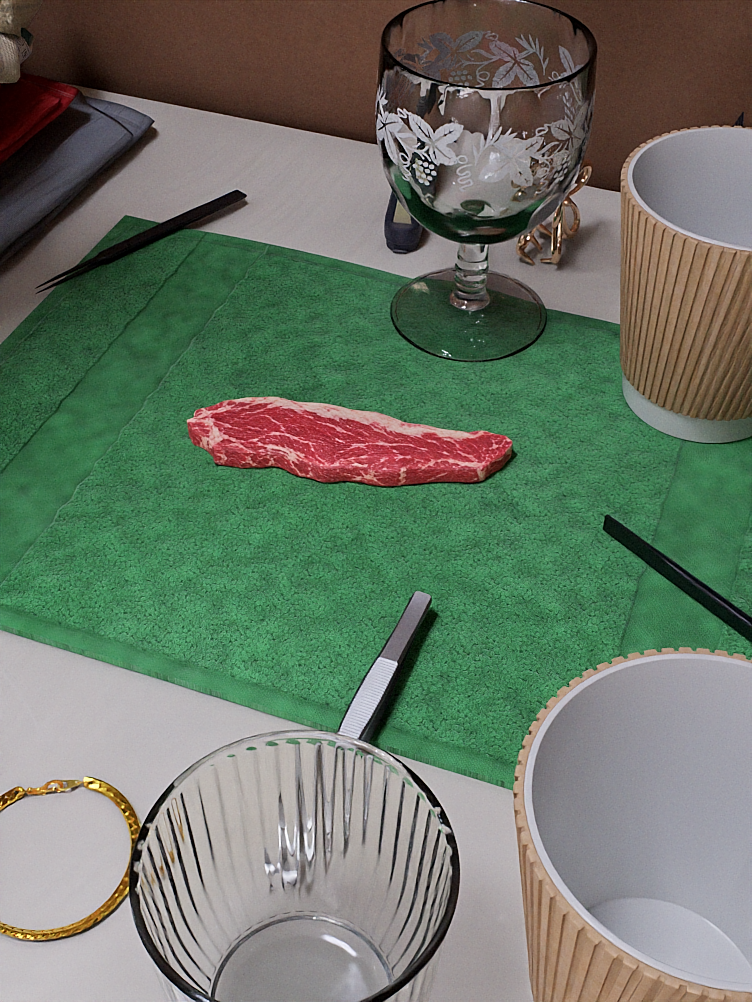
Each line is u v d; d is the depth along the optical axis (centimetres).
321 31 77.4
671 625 51.5
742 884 40.6
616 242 72.0
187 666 49.6
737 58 69.8
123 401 60.9
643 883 42.5
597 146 76.0
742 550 54.5
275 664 49.7
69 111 79.6
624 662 36.4
